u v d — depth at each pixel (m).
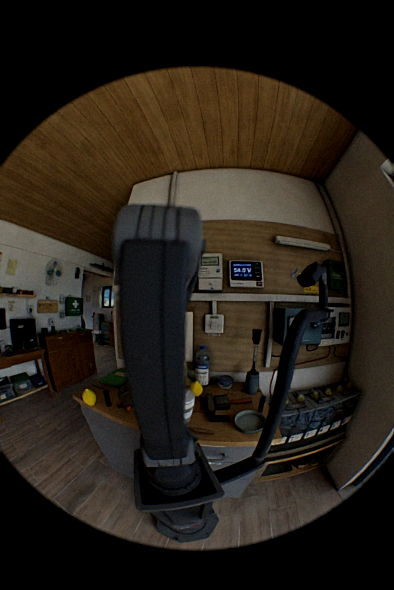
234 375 0.763
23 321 0.920
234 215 0.760
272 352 0.716
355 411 0.372
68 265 1.810
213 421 0.433
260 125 0.310
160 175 0.842
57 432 0.589
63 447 0.468
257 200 0.731
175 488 0.127
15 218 0.525
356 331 0.562
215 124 0.365
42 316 1.348
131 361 0.095
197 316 0.787
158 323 0.097
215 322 0.743
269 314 0.703
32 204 0.551
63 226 1.199
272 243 0.713
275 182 0.699
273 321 0.694
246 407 0.508
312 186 0.637
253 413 0.449
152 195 0.859
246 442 0.313
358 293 0.550
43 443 0.358
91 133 0.250
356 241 0.490
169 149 0.578
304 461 0.447
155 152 0.589
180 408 0.111
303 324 0.217
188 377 0.809
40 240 1.136
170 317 0.098
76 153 0.351
